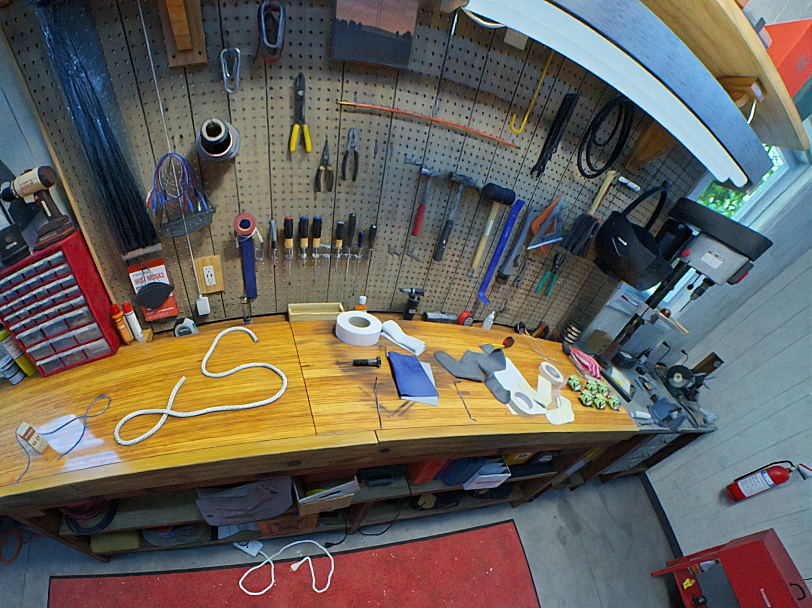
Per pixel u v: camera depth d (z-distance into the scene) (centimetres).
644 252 40.6
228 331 93.2
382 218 68.9
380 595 141.1
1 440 75.5
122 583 142.8
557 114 27.8
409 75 28.6
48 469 69.1
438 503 134.6
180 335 95.2
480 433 73.4
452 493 134.5
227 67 27.0
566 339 103.6
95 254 64.7
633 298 79.8
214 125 34.5
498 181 50.7
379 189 59.6
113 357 90.6
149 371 85.2
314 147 47.8
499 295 93.8
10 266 48.8
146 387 81.7
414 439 72.6
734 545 71.6
